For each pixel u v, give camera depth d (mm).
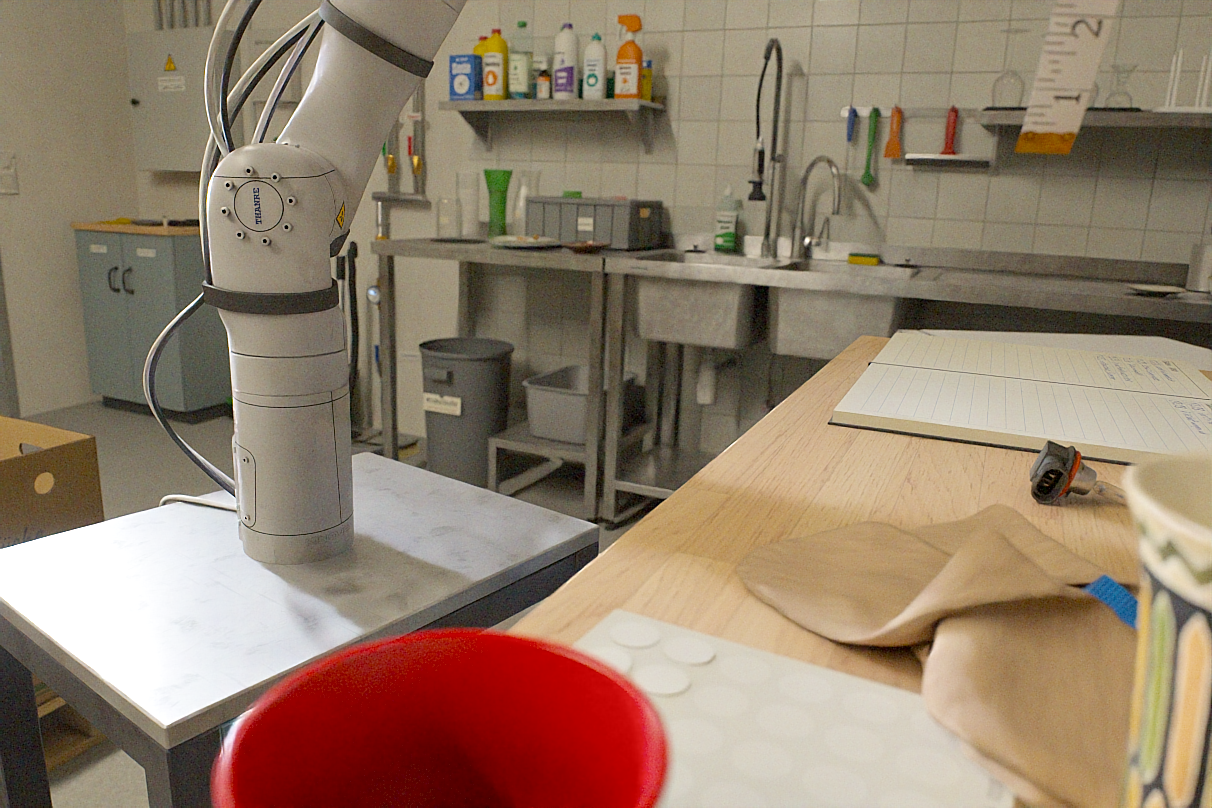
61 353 4124
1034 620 306
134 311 3898
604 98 3014
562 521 823
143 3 4101
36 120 3865
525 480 3383
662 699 289
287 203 639
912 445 597
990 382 759
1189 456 204
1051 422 628
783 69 2925
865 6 2778
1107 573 344
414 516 822
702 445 3333
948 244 2819
